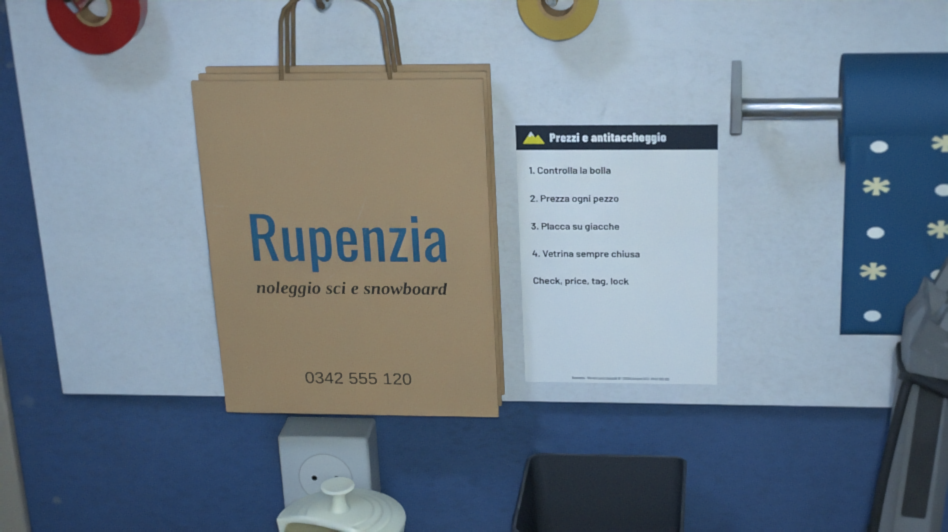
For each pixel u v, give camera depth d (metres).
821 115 1.408
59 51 1.569
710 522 1.683
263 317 1.555
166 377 1.677
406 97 1.463
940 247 1.401
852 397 1.594
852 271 1.417
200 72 1.559
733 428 1.643
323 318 1.548
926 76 1.365
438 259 1.513
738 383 1.604
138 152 1.595
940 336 1.224
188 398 1.706
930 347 1.235
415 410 1.570
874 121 1.368
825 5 1.467
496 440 1.680
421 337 1.542
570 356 1.615
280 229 1.522
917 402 1.258
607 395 1.625
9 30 1.589
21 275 1.679
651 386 1.616
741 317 1.579
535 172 1.553
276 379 1.576
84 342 1.675
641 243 1.565
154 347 1.667
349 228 1.513
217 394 1.677
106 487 1.755
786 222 1.541
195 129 1.580
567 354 1.614
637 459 1.597
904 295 1.419
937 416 1.259
